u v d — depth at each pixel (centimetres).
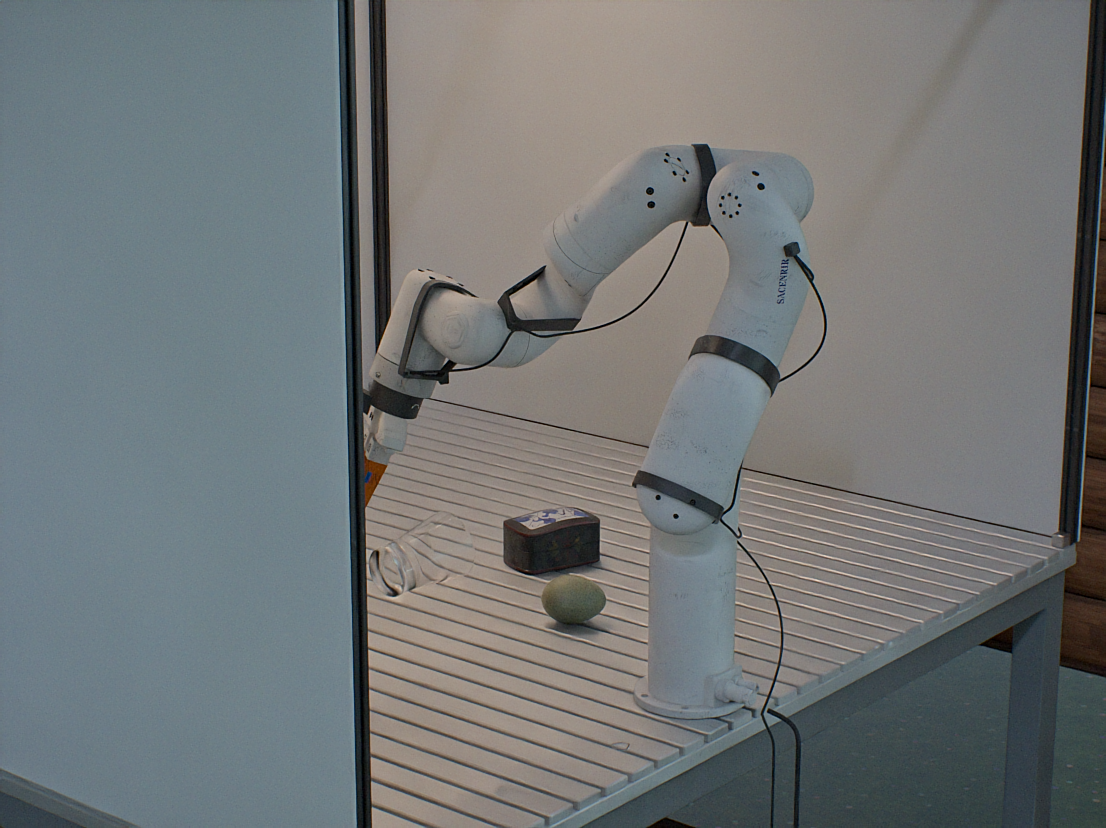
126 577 221.9
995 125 308.5
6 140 219.9
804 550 310.1
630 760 244.2
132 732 226.2
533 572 300.2
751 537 315.4
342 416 198.4
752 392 239.2
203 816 221.8
